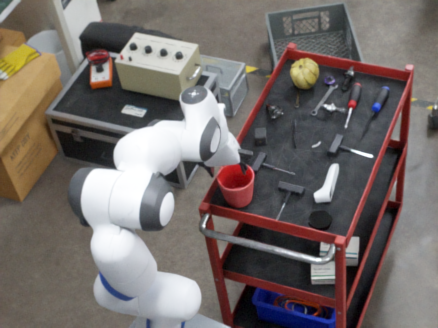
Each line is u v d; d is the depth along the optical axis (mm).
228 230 3380
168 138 1734
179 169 3443
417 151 3591
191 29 4247
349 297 2489
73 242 3395
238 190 2287
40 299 3222
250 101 3868
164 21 4305
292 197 2382
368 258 3031
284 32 4179
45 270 3312
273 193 2397
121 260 1640
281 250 2217
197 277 3239
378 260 3022
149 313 1864
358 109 2597
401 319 3053
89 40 3785
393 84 2661
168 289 1845
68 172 3652
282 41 4128
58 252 3366
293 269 2614
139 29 3798
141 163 1651
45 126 3593
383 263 3221
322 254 2582
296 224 2317
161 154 1686
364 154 2466
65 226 3453
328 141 2517
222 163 2202
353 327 2848
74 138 3526
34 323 3152
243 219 2329
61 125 3509
